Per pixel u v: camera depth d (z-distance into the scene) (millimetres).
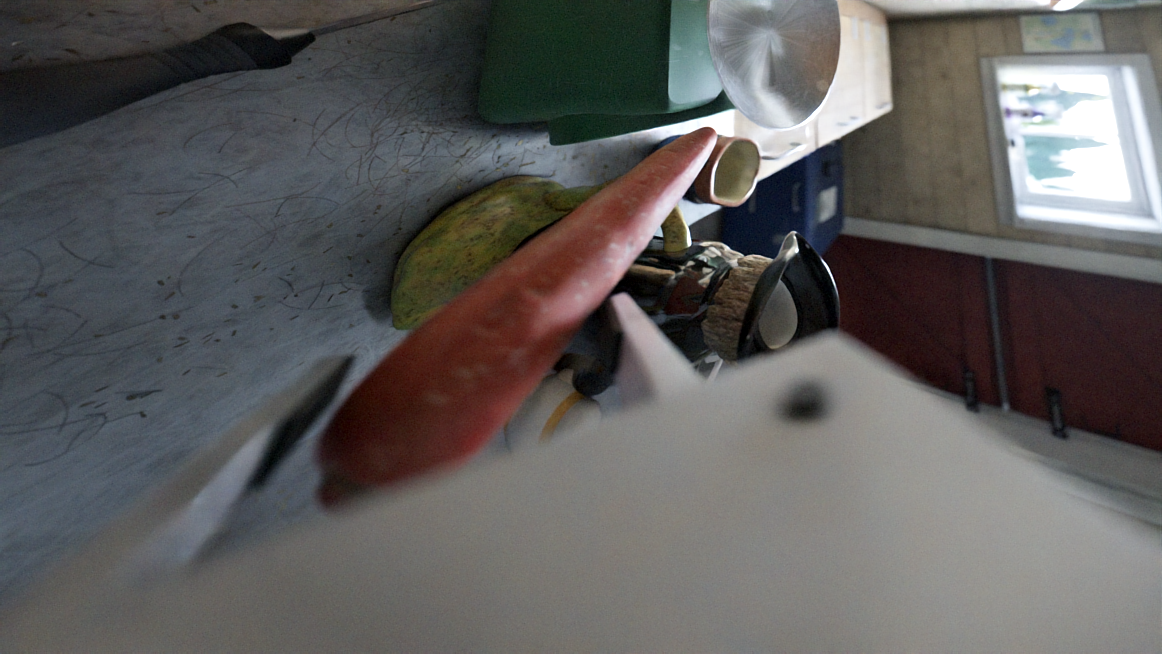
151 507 56
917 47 2137
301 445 685
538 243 127
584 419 182
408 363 91
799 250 247
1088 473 1509
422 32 279
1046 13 1943
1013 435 1656
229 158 204
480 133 304
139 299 179
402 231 259
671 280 213
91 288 170
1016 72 2060
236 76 209
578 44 283
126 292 176
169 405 182
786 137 829
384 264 249
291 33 211
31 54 165
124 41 183
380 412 83
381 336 245
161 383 181
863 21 1481
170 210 188
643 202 155
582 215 141
